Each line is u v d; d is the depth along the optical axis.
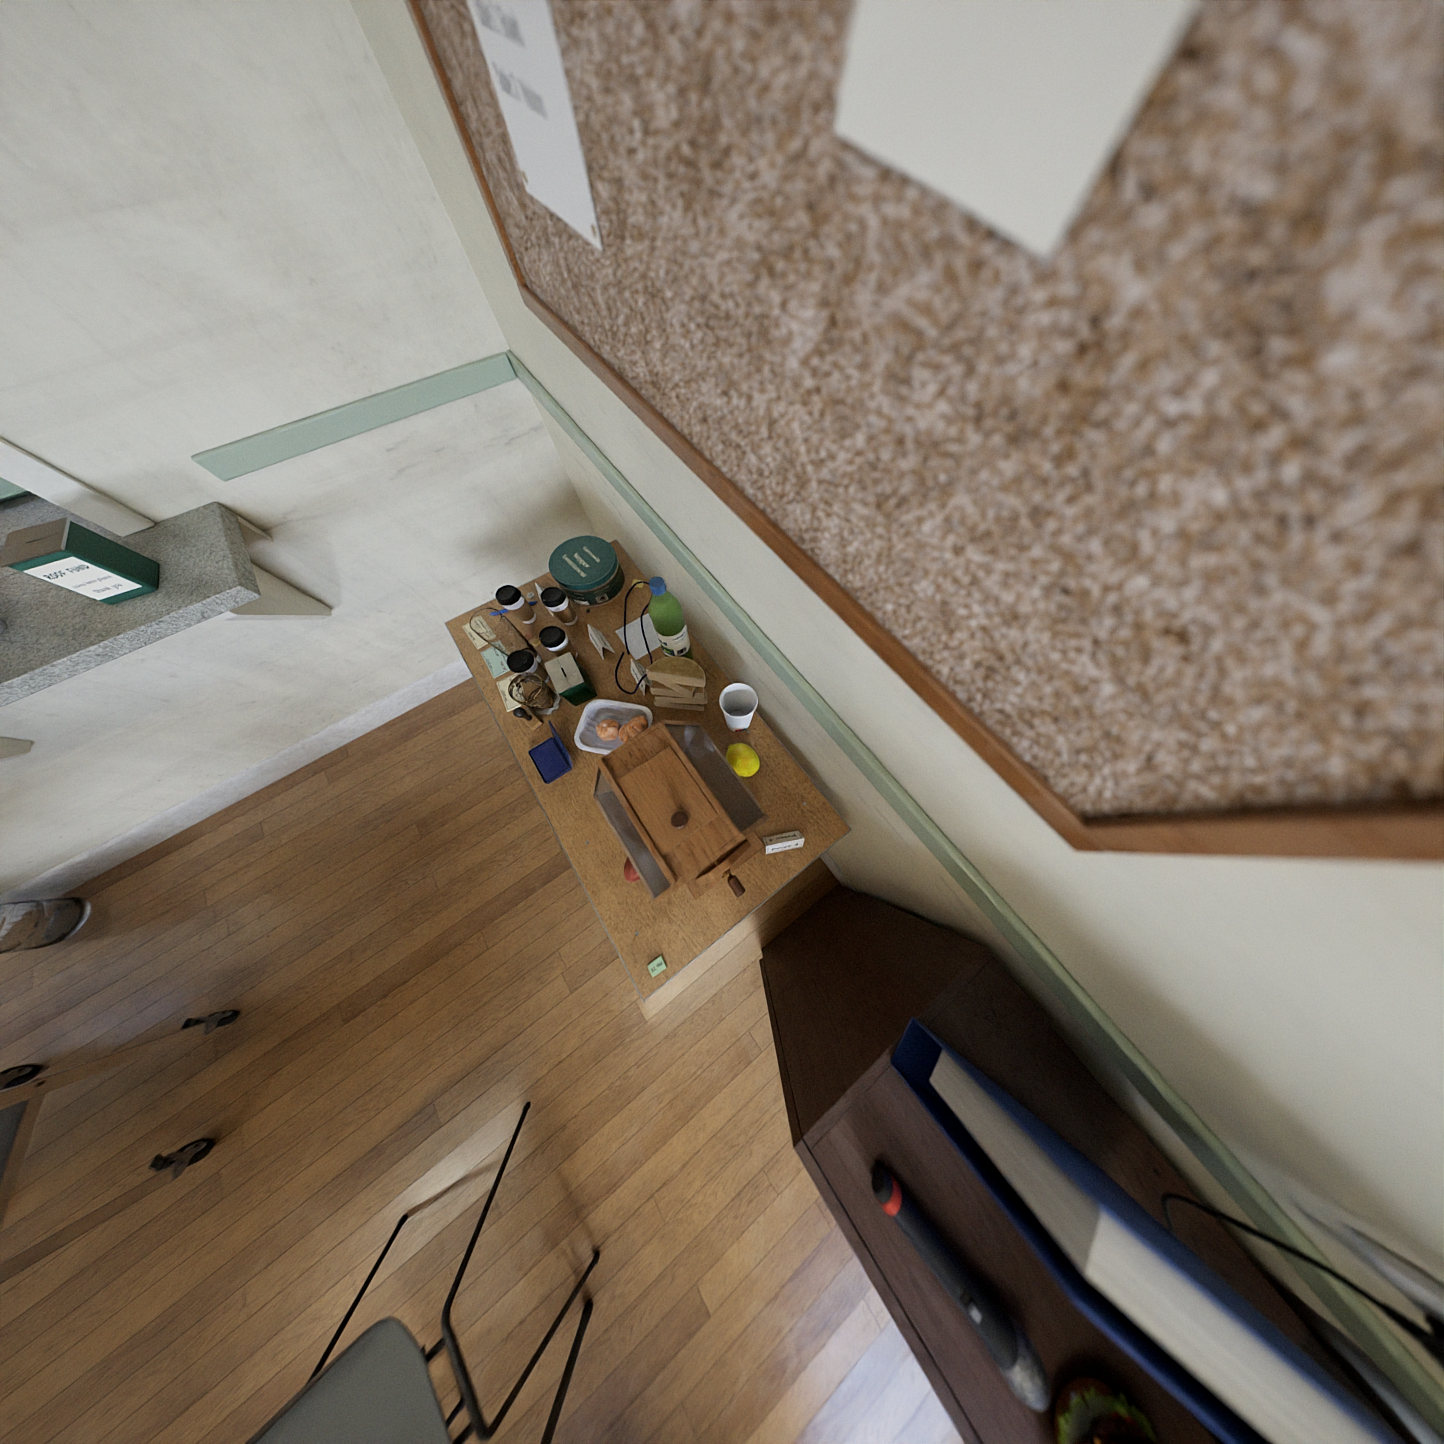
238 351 0.715
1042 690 0.247
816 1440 0.903
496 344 0.915
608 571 0.919
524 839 1.422
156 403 0.707
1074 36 0.113
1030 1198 0.295
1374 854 0.155
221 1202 1.048
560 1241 1.025
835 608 0.376
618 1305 0.982
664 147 0.248
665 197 0.270
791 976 0.927
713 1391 0.930
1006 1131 0.339
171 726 1.141
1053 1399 0.399
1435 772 0.136
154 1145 1.091
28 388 0.627
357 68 0.586
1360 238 0.097
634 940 0.695
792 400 0.281
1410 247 0.093
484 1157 1.087
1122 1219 0.261
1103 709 0.221
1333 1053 0.238
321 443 0.861
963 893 0.563
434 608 1.345
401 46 0.495
